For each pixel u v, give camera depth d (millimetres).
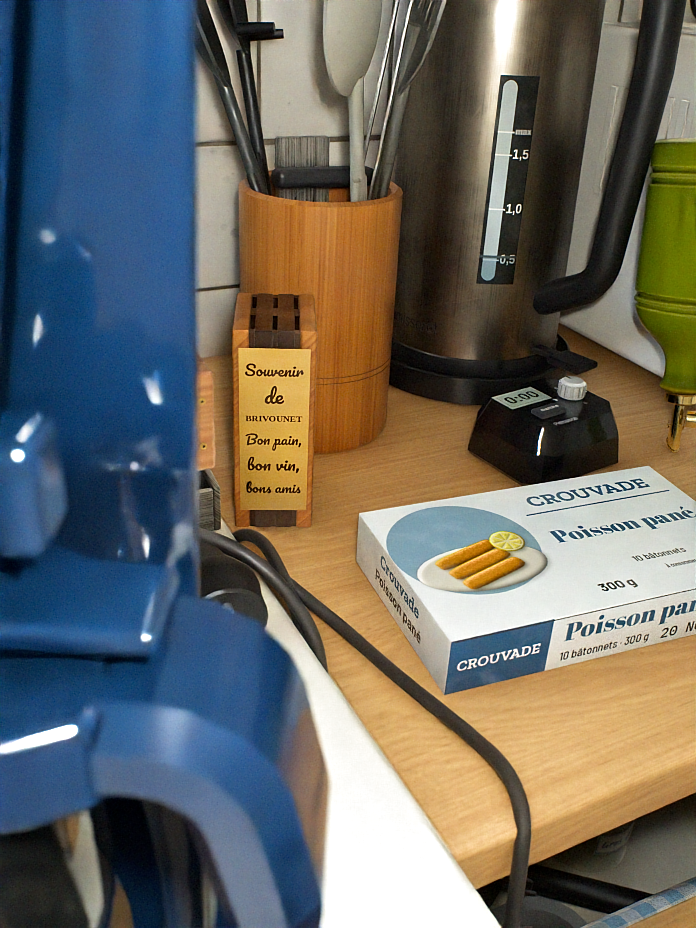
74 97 150
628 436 666
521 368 704
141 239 166
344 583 495
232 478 587
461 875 319
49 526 148
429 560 461
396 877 316
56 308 172
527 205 641
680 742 404
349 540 531
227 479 585
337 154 731
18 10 149
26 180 158
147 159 158
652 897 574
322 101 705
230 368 740
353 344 587
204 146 682
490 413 605
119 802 264
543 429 578
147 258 168
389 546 470
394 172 761
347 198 627
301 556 515
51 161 156
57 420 187
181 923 231
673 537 490
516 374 704
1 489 141
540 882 780
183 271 171
